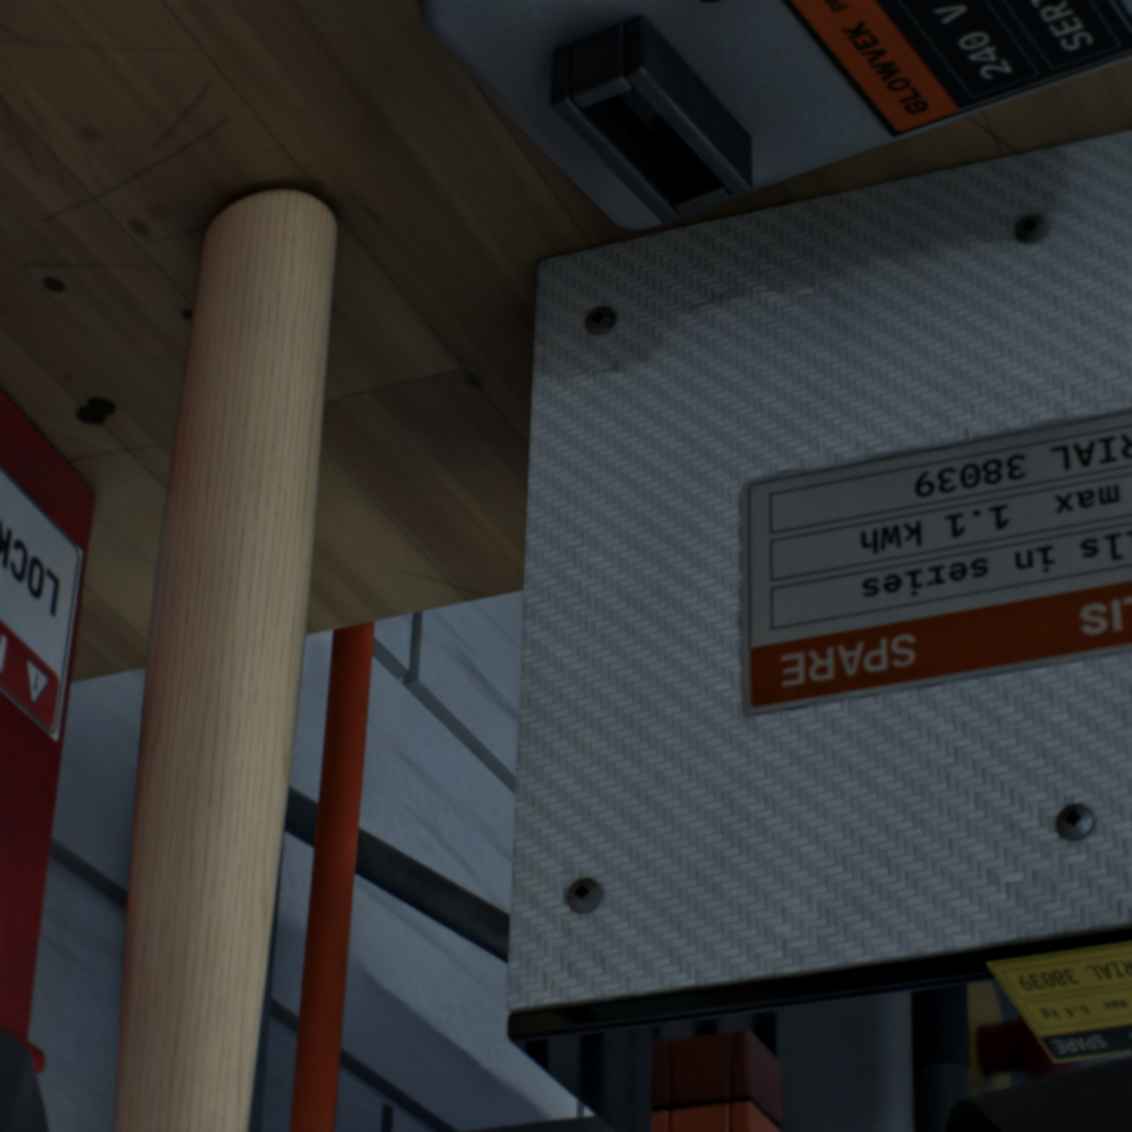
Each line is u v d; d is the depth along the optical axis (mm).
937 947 463
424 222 565
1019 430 508
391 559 680
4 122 540
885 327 532
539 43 467
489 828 1330
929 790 478
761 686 501
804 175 549
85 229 569
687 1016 507
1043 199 532
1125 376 505
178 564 512
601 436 545
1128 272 516
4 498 610
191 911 472
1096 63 466
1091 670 478
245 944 471
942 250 536
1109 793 465
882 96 476
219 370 532
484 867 1316
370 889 1202
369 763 1225
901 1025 509
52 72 526
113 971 997
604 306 560
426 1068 1217
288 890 1133
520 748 515
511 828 1355
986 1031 511
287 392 527
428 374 612
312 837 1040
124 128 541
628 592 524
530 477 546
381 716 1245
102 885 1009
